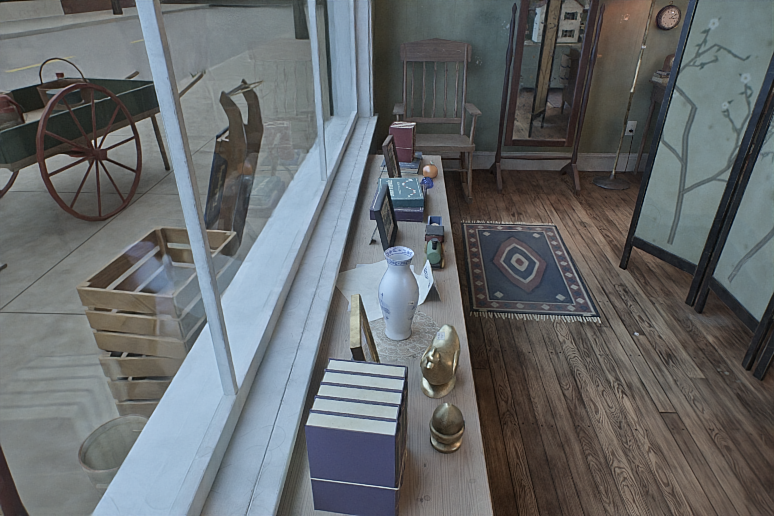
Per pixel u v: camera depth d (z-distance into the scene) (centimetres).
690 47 219.0
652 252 258.3
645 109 392.9
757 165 203.0
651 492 158.2
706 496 157.1
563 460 168.4
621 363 210.5
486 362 210.9
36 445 173.8
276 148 470.7
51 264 281.8
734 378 203.0
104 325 165.0
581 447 173.1
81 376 203.5
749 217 207.1
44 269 277.0
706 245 232.0
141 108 369.2
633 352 216.7
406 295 135.9
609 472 164.5
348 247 195.1
